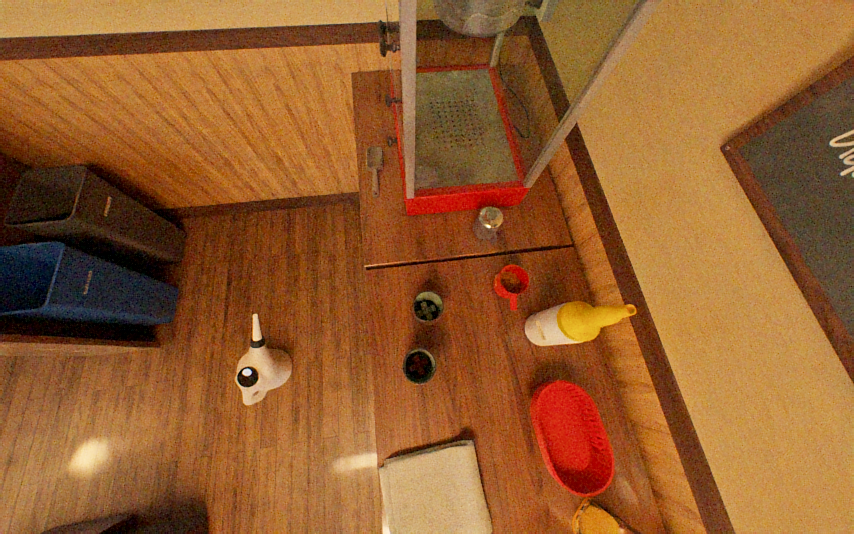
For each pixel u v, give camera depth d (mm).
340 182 1700
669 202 569
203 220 1839
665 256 591
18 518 1318
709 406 536
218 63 979
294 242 1815
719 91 464
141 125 1167
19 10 783
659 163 581
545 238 871
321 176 1624
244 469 1414
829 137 343
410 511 619
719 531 537
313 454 1446
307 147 1400
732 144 440
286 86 1089
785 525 441
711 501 546
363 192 898
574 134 825
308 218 1874
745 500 493
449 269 826
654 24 559
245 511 1360
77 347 1246
